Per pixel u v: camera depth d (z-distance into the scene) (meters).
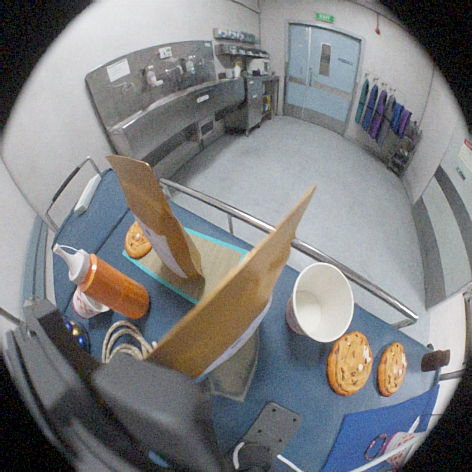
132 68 0.636
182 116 1.029
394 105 0.928
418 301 0.700
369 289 0.232
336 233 1.195
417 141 0.936
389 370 0.123
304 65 1.744
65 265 0.311
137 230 0.312
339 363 0.160
